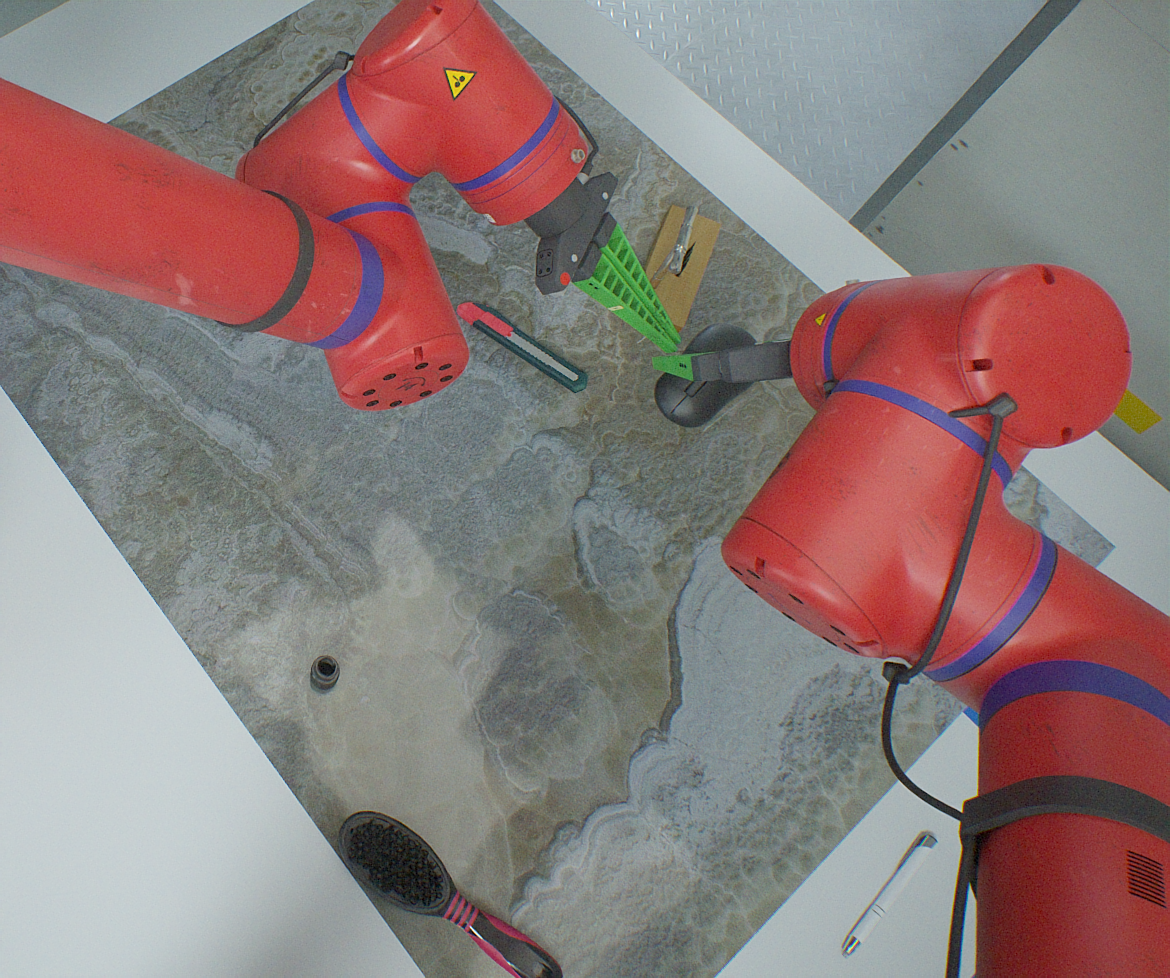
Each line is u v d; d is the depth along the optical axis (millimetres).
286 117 1318
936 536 545
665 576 1065
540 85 761
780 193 1277
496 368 1166
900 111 2299
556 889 937
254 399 1146
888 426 567
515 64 745
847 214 2178
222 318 640
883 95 2319
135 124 1311
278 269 625
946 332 566
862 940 914
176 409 1140
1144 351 1259
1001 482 565
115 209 525
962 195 1378
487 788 974
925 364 573
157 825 958
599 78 1353
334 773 978
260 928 922
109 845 950
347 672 1019
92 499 1094
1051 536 1087
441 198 1267
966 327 554
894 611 549
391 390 751
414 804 967
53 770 978
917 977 911
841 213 2179
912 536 547
